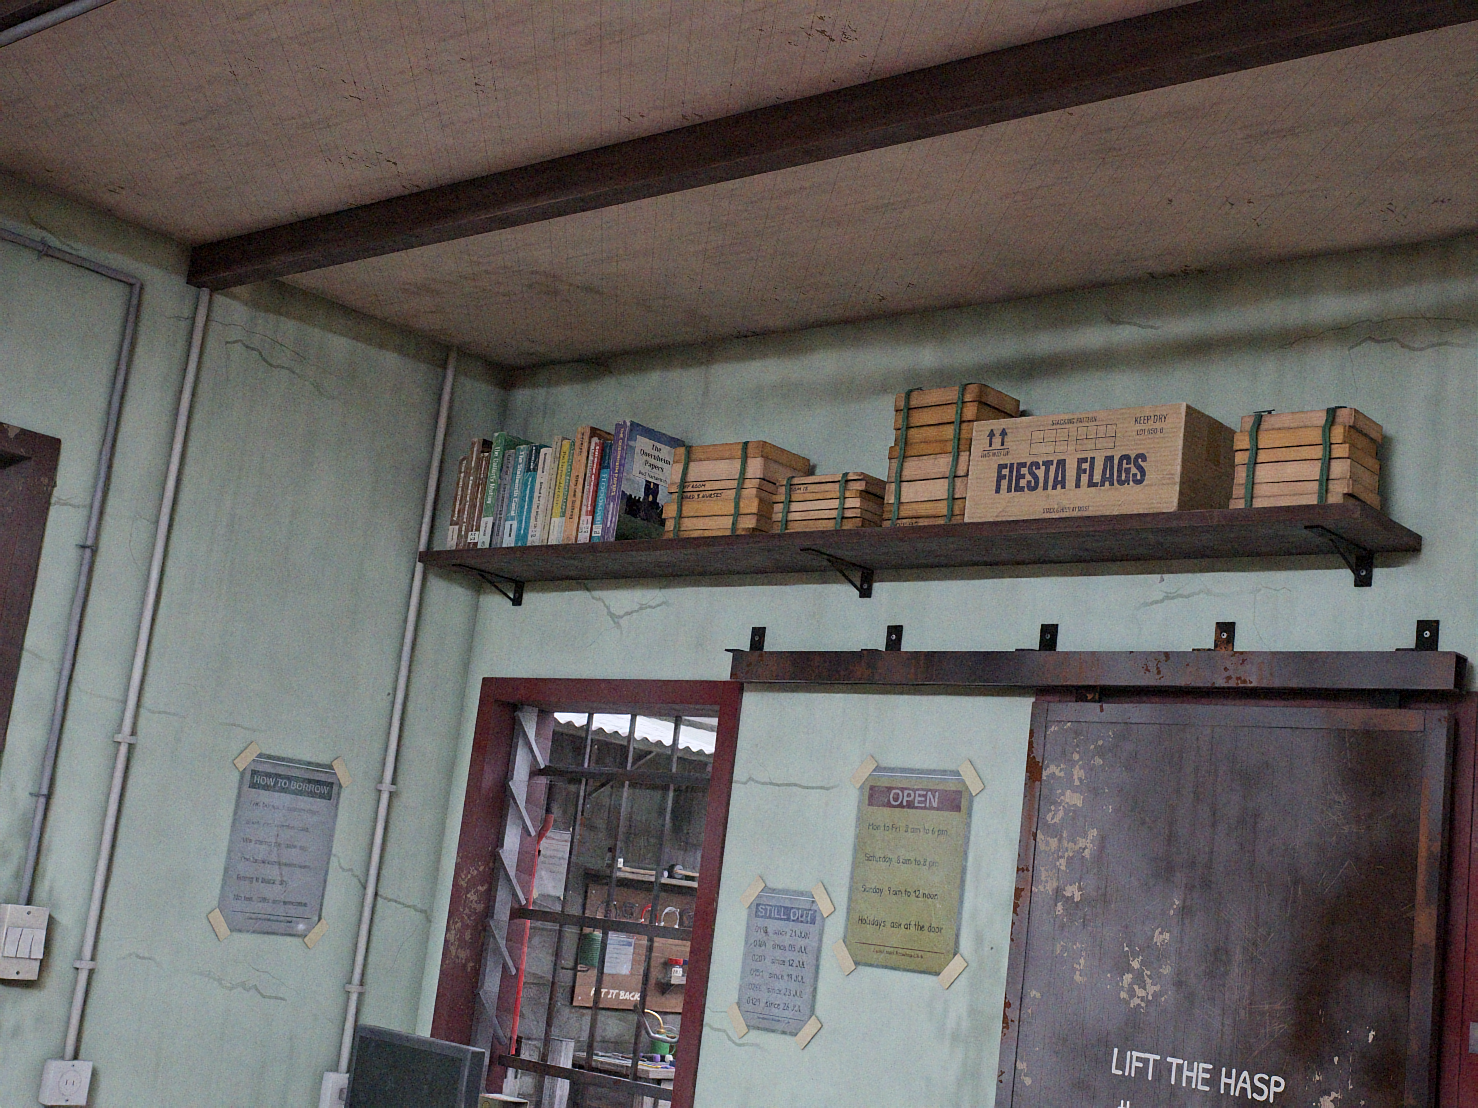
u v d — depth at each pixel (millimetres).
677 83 2525
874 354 3378
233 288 3517
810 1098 3121
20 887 3173
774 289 3301
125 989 3309
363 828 3696
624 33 2399
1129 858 2779
